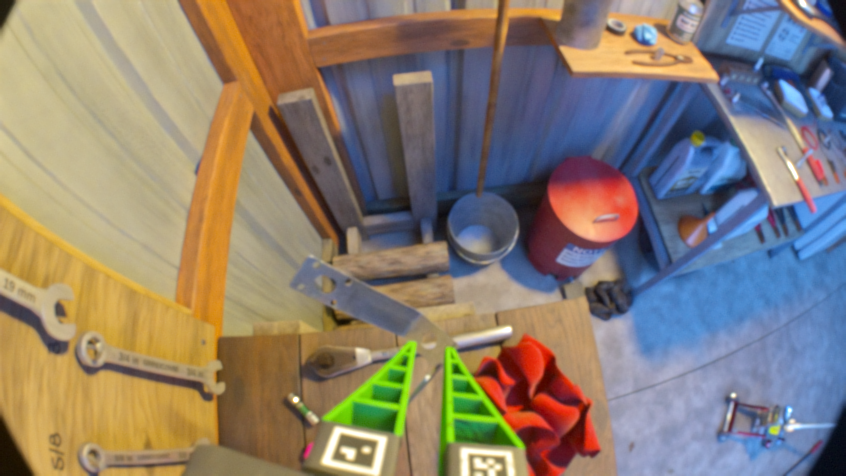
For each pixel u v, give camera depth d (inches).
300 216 44.47
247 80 27.65
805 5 13.20
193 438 13.74
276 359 18.64
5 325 5.16
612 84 37.77
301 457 16.13
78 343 8.03
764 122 25.85
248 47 27.35
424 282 47.33
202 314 18.39
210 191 21.14
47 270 7.58
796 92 26.06
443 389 5.94
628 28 27.29
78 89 10.68
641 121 44.15
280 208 37.76
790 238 41.65
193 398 14.83
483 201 53.45
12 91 6.55
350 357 18.00
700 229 41.26
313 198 46.07
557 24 27.23
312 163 39.55
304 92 31.41
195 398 14.99
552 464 14.81
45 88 8.52
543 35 29.87
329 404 17.48
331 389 17.85
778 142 24.65
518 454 4.05
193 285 18.15
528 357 16.02
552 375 17.00
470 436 4.84
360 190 51.34
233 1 23.00
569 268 49.19
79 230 11.07
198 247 19.24
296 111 32.18
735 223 28.37
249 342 19.11
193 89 21.43
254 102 29.11
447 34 29.35
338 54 29.93
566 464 14.75
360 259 48.92
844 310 42.79
